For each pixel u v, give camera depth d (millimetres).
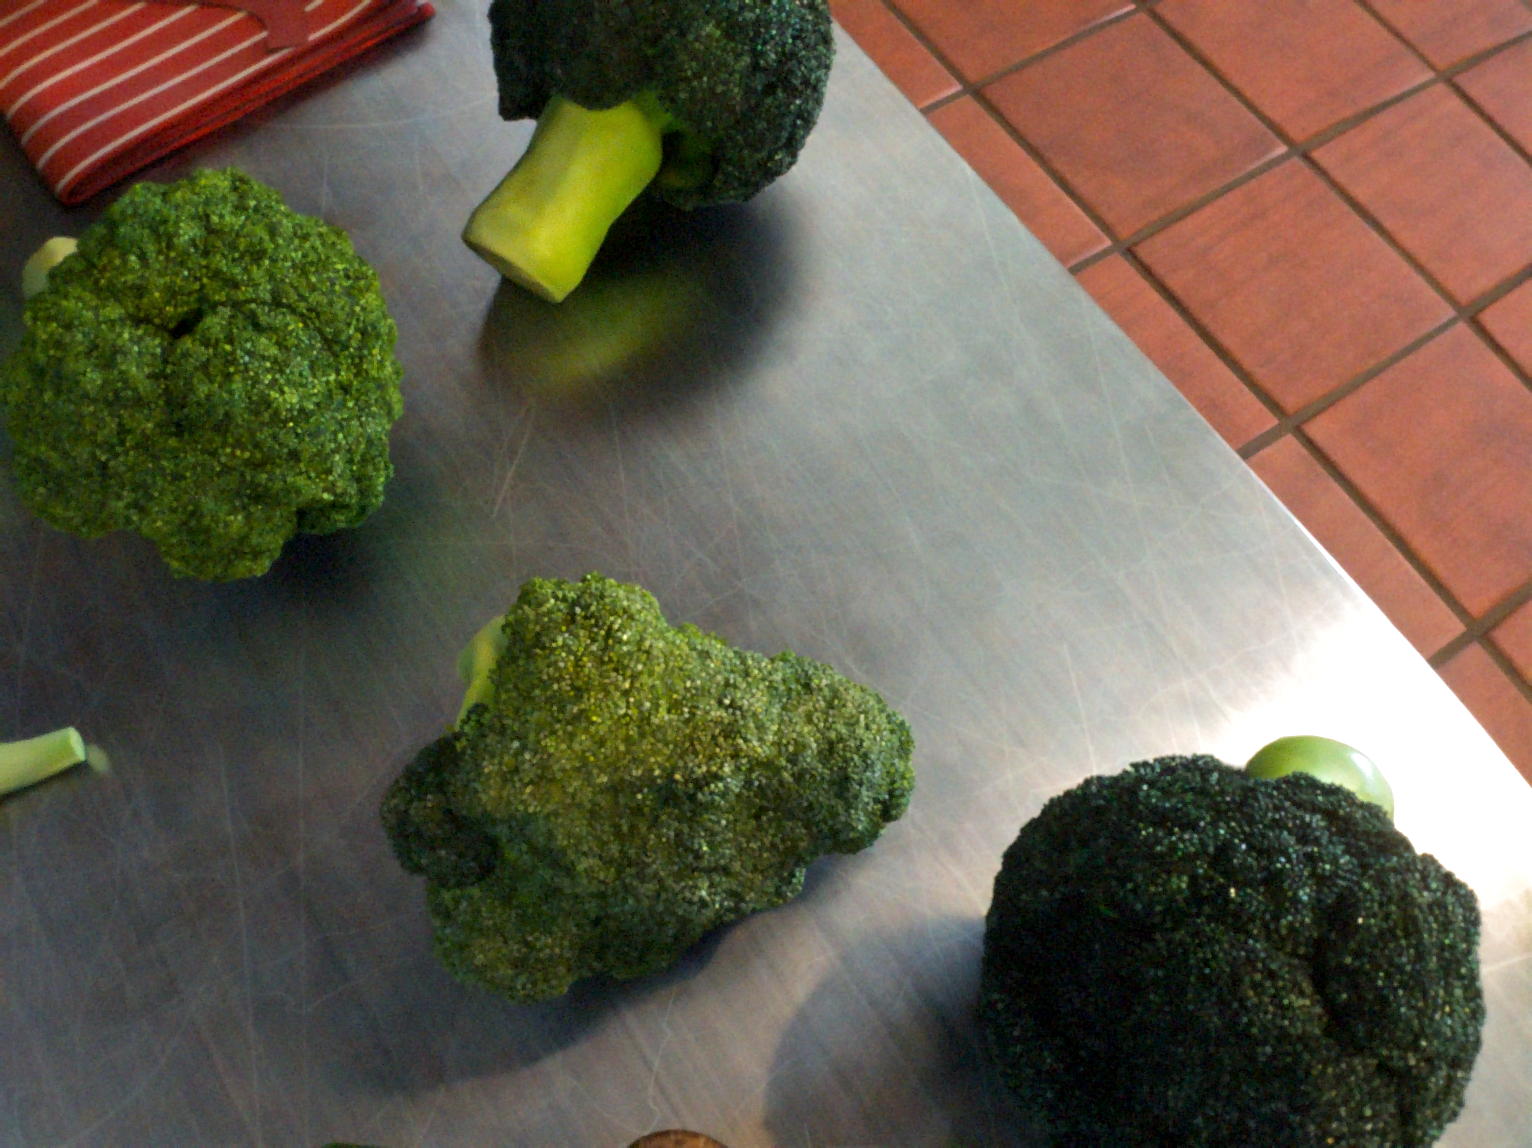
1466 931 330
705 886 370
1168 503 527
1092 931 352
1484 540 754
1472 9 953
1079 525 521
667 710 359
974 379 549
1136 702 490
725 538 515
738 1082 431
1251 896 330
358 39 614
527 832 362
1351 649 502
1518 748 701
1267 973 319
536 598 353
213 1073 427
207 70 599
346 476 438
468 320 555
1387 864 329
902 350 555
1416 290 829
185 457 402
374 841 461
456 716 481
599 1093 428
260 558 456
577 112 511
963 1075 433
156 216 401
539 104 549
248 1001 437
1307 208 855
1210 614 506
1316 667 498
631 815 366
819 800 375
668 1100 428
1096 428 541
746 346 553
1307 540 521
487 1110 425
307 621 495
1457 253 845
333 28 607
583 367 547
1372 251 841
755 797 373
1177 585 511
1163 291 825
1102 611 506
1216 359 803
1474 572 745
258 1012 435
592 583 354
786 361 551
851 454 533
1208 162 869
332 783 469
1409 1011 312
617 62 477
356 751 474
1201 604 508
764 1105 428
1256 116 891
